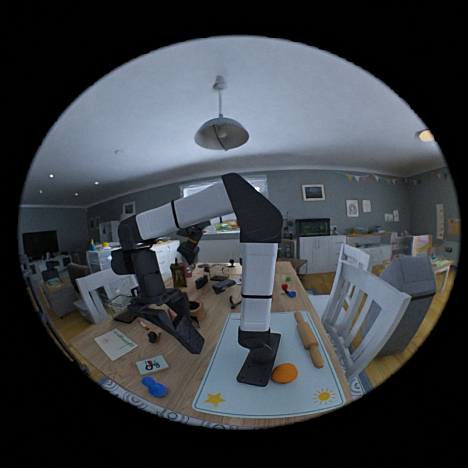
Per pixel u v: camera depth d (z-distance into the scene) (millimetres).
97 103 514
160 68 433
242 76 653
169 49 269
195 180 3205
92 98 425
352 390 309
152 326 406
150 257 273
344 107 864
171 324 237
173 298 274
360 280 424
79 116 529
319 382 162
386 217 2528
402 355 355
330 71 450
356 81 455
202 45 294
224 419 92
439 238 1370
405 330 415
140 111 871
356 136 1359
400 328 439
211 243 3130
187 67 491
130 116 890
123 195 3617
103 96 475
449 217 1044
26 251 1438
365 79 384
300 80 642
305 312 472
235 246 3051
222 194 226
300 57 383
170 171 2717
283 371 205
